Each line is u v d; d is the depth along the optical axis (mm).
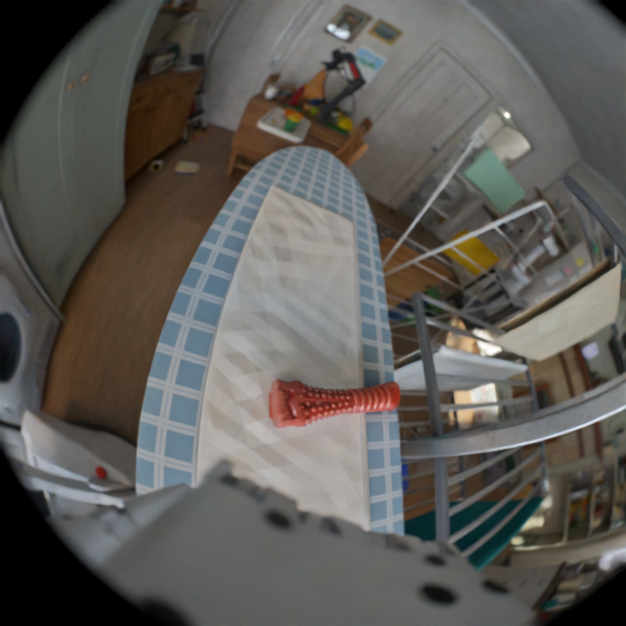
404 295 1536
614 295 311
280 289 362
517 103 1625
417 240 2964
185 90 961
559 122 1632
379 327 447
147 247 1008
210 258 317
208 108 1721
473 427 901
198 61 1017
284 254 402
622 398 121
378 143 2282
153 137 978
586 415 155
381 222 2639
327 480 243
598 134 1100
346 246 514
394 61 1472
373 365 392
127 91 395
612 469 828
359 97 1824
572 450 1210
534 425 209
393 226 2774
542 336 448
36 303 299
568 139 1777
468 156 4031
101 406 526
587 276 298
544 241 1650
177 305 255
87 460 228
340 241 511
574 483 1136
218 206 1457
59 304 513
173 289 1022
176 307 253
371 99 1842
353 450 287
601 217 200
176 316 248
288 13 972
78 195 457
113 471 279
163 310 940
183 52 839
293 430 261
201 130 1755
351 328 403
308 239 457
